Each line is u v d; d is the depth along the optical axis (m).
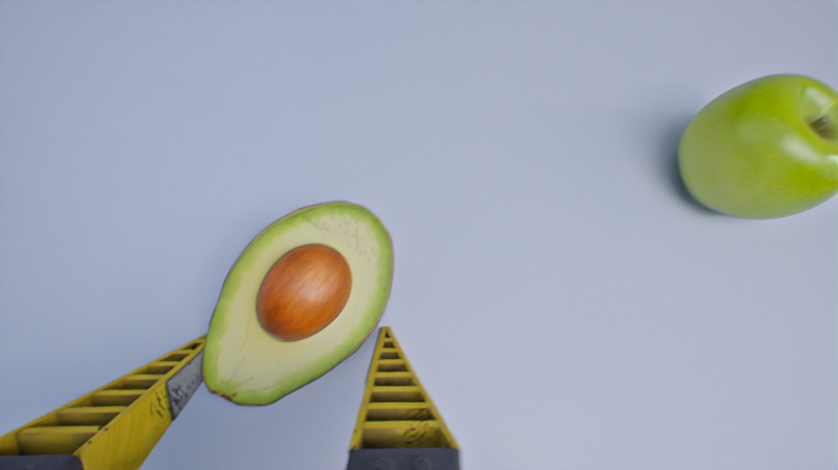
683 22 0.317
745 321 0.248
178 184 0.231
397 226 0.239
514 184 0.257
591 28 0.304
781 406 0.235
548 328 0.232
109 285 0.211
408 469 0.116
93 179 0.226
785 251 0.267
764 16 0.330
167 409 0.160
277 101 0.254
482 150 0.262
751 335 0.246
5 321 0.201
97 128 0.235
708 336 0.243
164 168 0.233
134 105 0.242
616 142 0.276
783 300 0.256
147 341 0.205
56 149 0.229
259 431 0.199
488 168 0.258
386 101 0.264
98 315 0.206
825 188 0.213
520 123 0.271
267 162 0.241
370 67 0.270
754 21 0.327
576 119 0.278
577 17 0.306
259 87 0.256
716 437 0.226
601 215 0.258
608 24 0.307
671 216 0.264
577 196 0.260
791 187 0.214
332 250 0.190
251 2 0.274
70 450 0.132
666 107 0.290
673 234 0.260
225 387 0.179
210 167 0.236
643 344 0.236
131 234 0.220
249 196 0.234
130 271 0.214
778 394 0.237
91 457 0.125
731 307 0.250
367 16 0.282
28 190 0.220
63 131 0.232
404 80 0.270
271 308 0.175
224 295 0.187
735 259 0.260
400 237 0.238
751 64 0.312
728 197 0.233
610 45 0.301
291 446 0.199
